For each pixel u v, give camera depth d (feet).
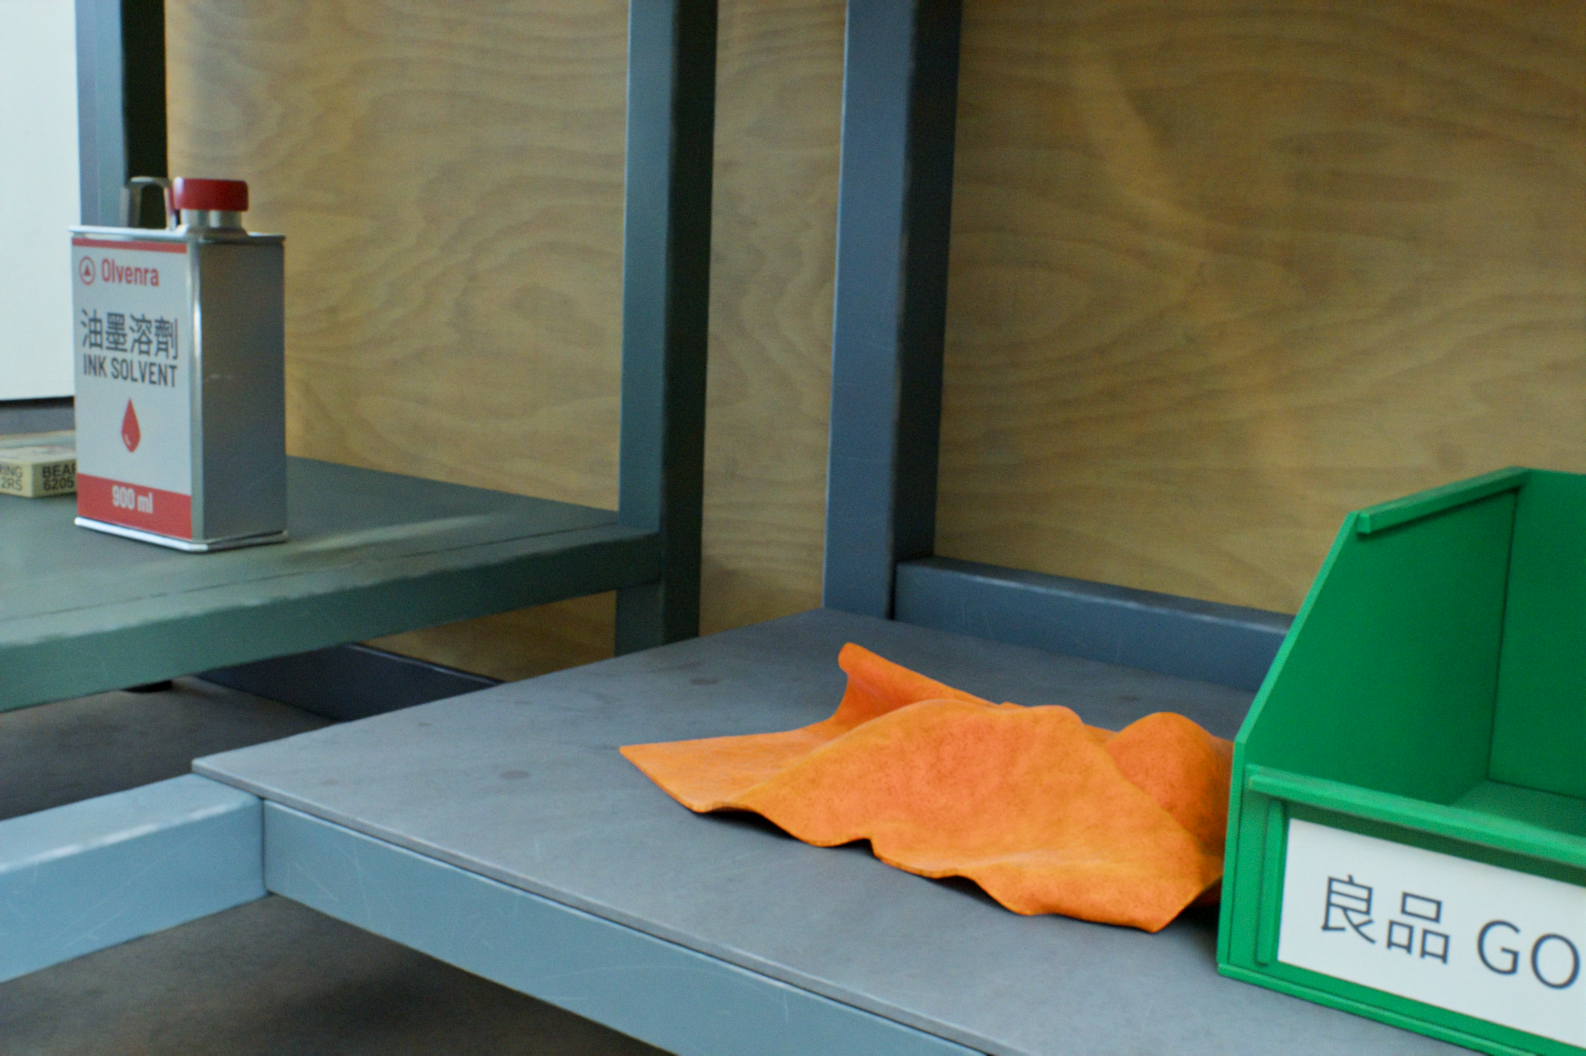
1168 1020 1.586
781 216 3.493
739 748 2.318
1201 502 3.028
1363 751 1.905
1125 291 3.070
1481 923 1.529
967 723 2.059
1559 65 2.616
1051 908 1.805
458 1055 2.718
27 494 3.561
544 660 4.023
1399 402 2.809
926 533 3.214
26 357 9.253
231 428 3.078
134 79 4.372
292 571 2.950
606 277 3.786
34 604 2.645
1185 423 3.030
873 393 3.116
